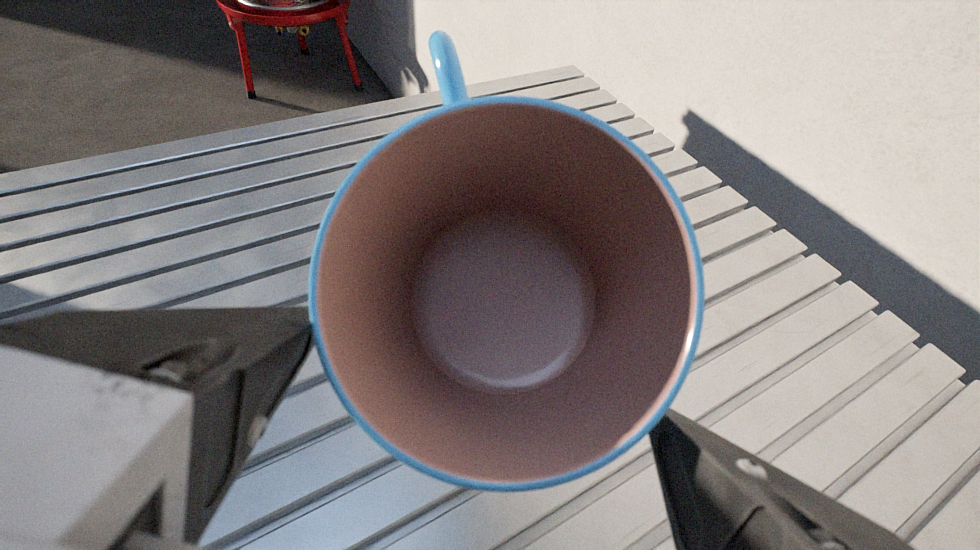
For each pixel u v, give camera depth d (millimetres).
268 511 289
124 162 493
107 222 439
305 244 438
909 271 540
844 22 518
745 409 363
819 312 437
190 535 74
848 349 411
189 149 516
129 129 1741
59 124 1725
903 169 514
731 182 709
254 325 96
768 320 440
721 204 533
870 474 338
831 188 586
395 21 1743
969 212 477
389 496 301
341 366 113
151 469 55
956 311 513
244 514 287
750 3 600
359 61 2245
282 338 94
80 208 444
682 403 362
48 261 400
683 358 110
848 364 400
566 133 128
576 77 718
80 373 58
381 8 1832
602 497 312
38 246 410
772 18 582
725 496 95
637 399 121
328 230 113
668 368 115
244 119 1846
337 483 305
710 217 518
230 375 73
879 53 499
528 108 119
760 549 84
